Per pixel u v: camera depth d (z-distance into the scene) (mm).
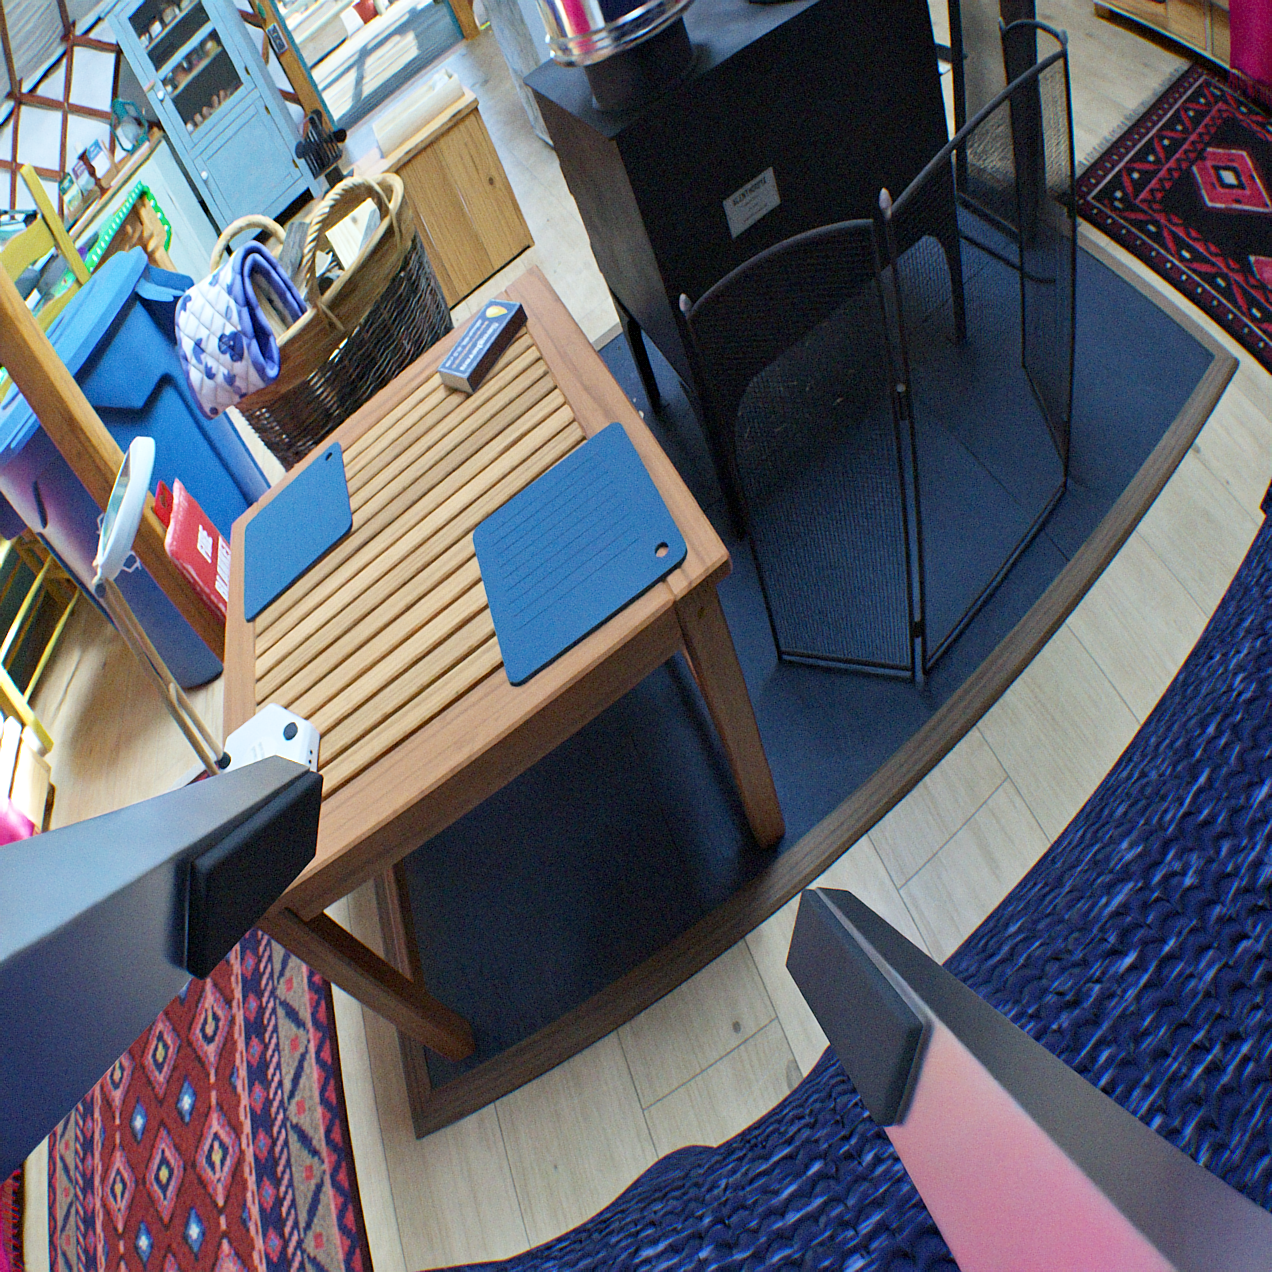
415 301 1374
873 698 904
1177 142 1061
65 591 2662
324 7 7414
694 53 833
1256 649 193
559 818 1052
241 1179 910
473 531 764
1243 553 646
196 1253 847
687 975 834
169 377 1493
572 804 1055
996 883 690
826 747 904
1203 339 825
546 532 701
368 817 618
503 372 905
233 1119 983
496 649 658
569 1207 728
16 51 2838
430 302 1426
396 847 662
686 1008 816
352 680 734
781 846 864
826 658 955
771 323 1001
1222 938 139
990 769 768
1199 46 1075
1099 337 969
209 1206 896
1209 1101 111
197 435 1566
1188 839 176
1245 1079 103
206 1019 1128
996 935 244
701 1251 211
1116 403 892
